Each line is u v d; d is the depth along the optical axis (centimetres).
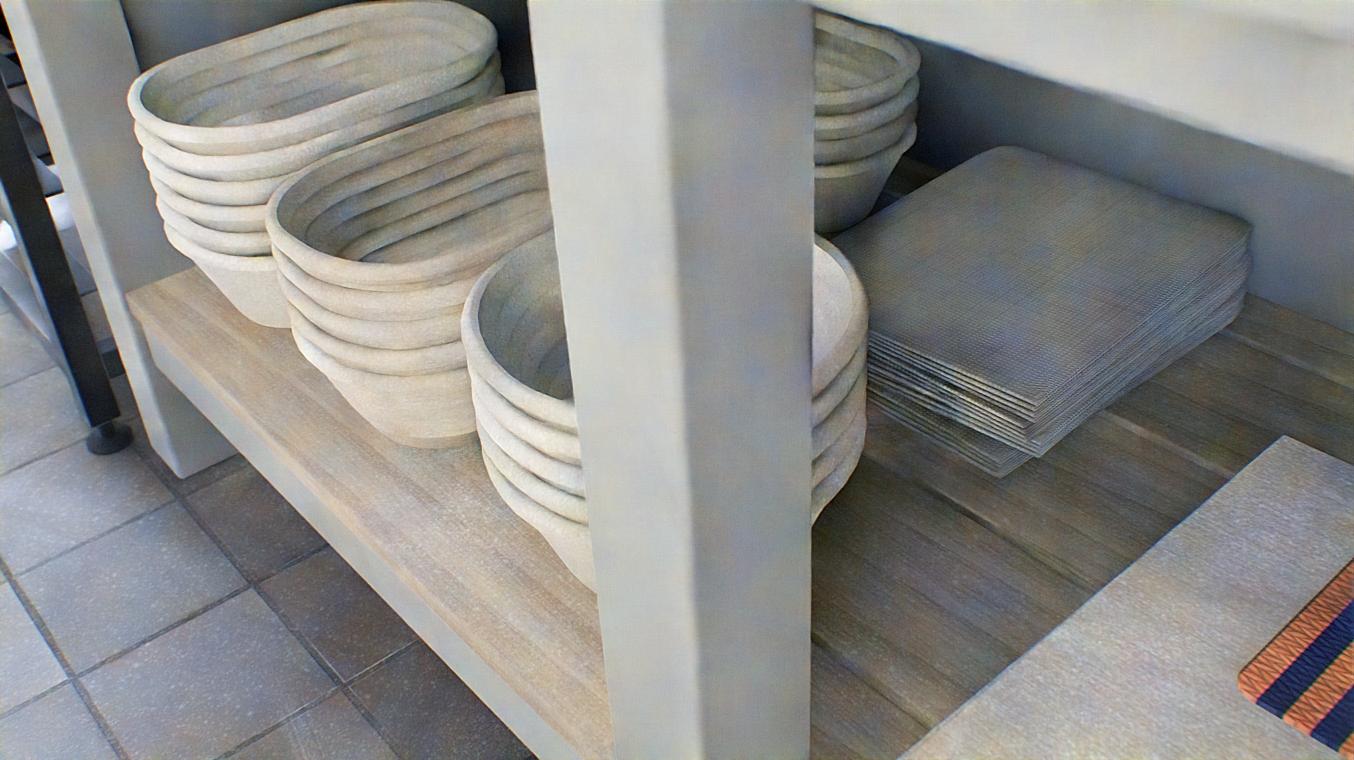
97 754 97.1
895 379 89.5
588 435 54.3
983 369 84.7
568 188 47.6
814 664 73.5
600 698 72.4
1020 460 86.2
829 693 71.7
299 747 96.5
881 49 111.8
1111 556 79.0
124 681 102.9
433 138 96.3
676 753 60.2
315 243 89.6
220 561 113.6
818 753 68.5
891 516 83.1
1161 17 27.4
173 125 93.5
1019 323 88.8
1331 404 89.6
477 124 98.1
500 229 98.2
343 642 104.9
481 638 76.7
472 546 83.3
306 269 83.6
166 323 107.8
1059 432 85.0
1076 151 108.8
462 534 84.3
